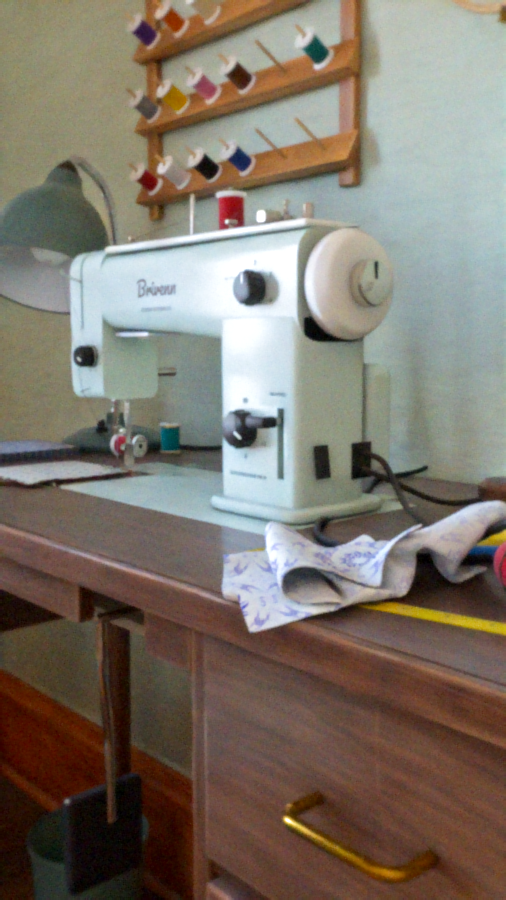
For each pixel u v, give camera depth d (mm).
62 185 1077
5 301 1796
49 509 811
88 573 638
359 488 794
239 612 515
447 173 991
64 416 1658
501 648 440
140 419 1475
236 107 1210
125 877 1229
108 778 709
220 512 793
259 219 766
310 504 753
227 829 577
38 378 1720
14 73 1694
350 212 1100
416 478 986
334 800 501
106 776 710
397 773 464
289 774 527
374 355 1090
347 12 1060
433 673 413
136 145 1421
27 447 1196
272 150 1172
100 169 1503
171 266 855
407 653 434
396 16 1025
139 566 603
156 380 1014
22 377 1768
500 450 969
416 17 1005
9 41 1699
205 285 812
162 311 874
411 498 861
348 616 492
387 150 1050
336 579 510
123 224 1466
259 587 512
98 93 1489
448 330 1007
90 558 635
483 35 944
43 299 1154
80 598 710
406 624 478
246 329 770
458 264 990
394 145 1042
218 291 797
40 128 1639
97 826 714
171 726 1479
